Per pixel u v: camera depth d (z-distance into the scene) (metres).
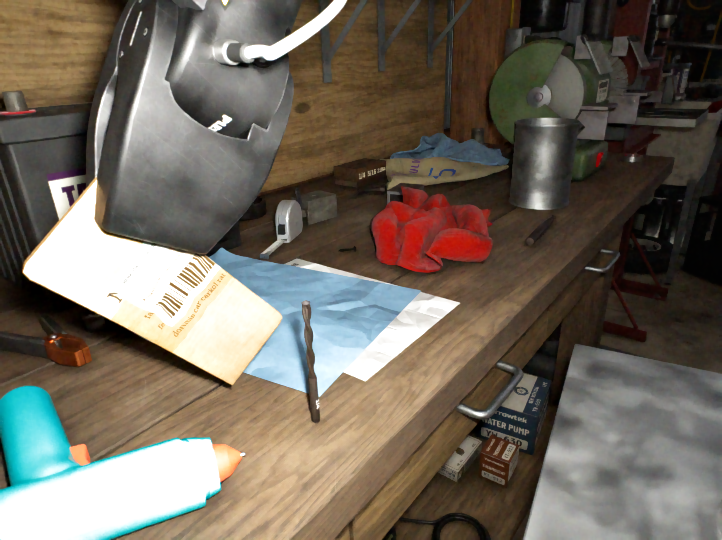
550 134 0.773
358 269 0.615
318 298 0.541
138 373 0.423
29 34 0.620
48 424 0.316
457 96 1.469
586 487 0.391
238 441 0.343
